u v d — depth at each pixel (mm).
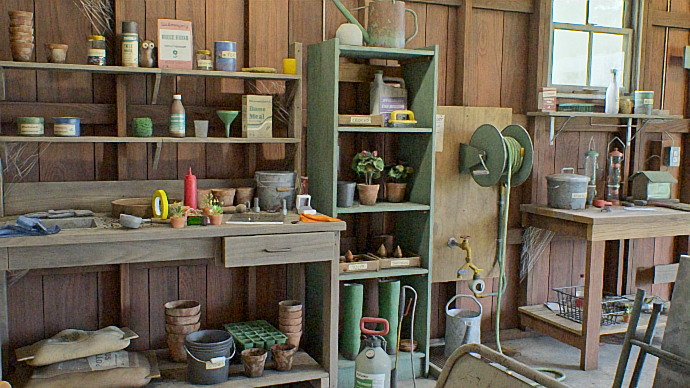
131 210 2858
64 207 3024
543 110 3899
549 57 4009
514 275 4187
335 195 3167
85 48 3096
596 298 3584
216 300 3461
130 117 3159
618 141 4369
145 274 3306
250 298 3434
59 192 3009
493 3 3871
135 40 2980
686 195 4628
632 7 4311
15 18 2774
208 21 3300
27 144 3042
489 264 3968
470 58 3902
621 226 3601
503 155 3479
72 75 3086
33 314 3125
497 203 3942
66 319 3185
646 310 3971
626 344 1770
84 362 2795
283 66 3236
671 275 4567
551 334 3875
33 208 2975
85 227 2858
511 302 4200
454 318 3589
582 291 4160
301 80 3324
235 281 3490
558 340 4123
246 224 2796
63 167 3112
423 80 3404
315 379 3046
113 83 3158
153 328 3350
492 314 4152
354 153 3678
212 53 3324
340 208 3209
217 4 3309
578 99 4126
